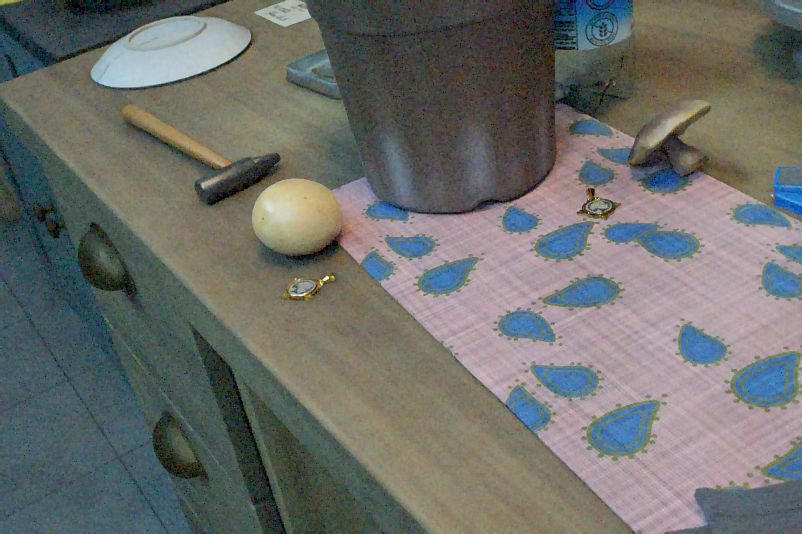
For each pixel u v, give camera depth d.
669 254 0.534
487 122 0.568
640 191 0.592
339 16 0.543
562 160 0.639
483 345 0.497
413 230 0.599
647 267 0.528
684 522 0.386
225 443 0.784
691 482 0.402
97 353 2.088
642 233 0.555
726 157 0.613
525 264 0.549
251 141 0.748
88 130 0.820
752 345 0.463
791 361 0.450
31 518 1.710
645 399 0.446
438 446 0.447
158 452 0.959
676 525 0.385
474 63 0.545
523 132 0.584
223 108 0.810
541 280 0.534
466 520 0.408
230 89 0.842
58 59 1.001
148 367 0.957
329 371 0.504
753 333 0.470
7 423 1.942
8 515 1.725
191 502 1.127
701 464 0.409
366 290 0.558
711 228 0.548
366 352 0.512
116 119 0.830
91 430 1.881
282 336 0.536
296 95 0.807
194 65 0.880
